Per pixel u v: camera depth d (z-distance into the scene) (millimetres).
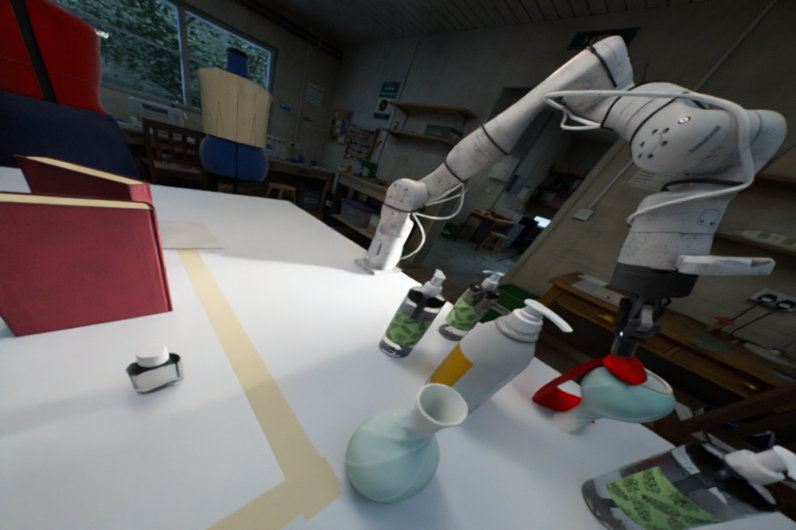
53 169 364
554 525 289
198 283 509
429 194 685
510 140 509
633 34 1443
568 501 318
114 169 1250
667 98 291
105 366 314
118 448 247
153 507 218
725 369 1047
